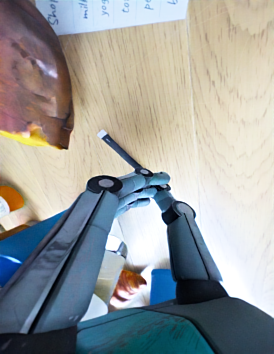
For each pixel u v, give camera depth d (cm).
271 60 8.6
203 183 12.8
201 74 9.7
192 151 11.9
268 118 9.8
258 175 11.4
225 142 11.0
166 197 7.8
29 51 7.9
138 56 10.2
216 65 9.3
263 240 13.6
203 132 11.1
